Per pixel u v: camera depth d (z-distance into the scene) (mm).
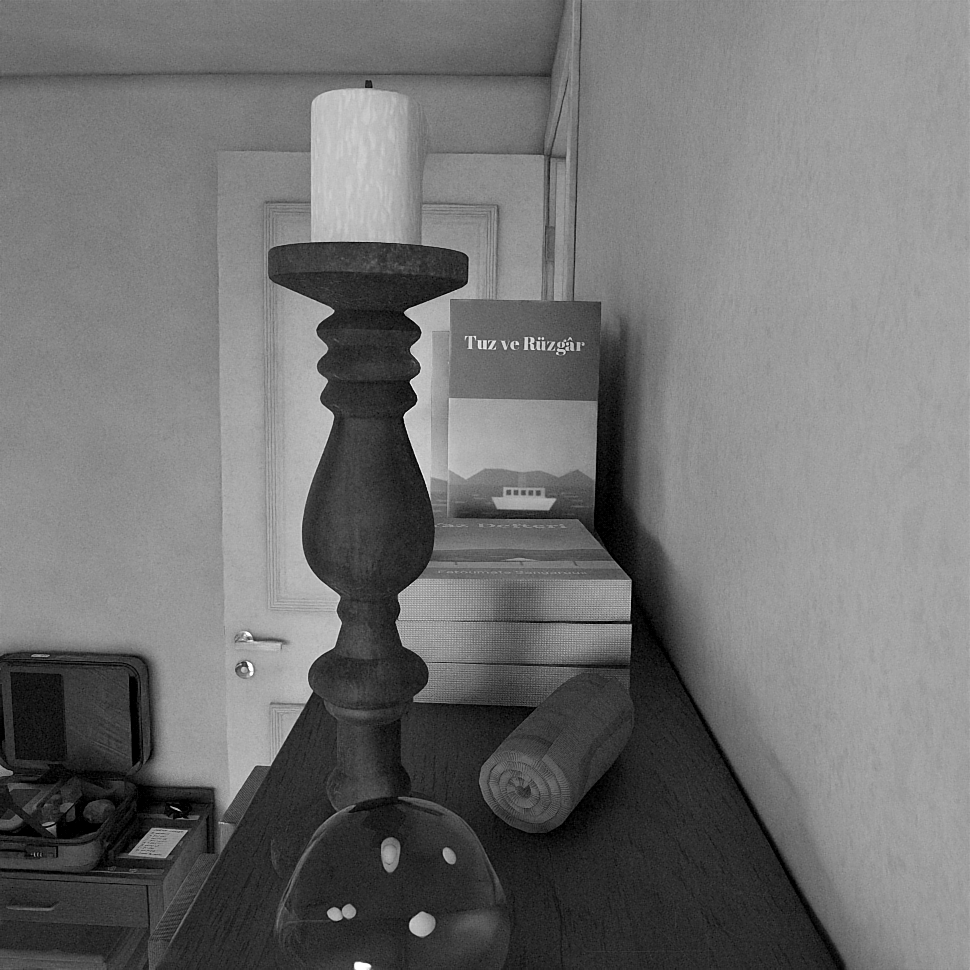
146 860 2373
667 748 457
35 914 2310
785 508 370
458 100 2443
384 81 2440
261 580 2498
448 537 622
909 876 249
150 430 2577
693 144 563
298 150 2468
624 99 898
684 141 592
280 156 2348
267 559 2474
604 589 509
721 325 484
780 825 364
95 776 2603
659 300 679
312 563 329
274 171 2354
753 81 426
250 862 346
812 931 307
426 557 334
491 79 2434
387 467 323
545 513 776
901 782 256
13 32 2113
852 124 302
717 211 497
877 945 268
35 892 2301
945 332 236
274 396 2420
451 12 1985
